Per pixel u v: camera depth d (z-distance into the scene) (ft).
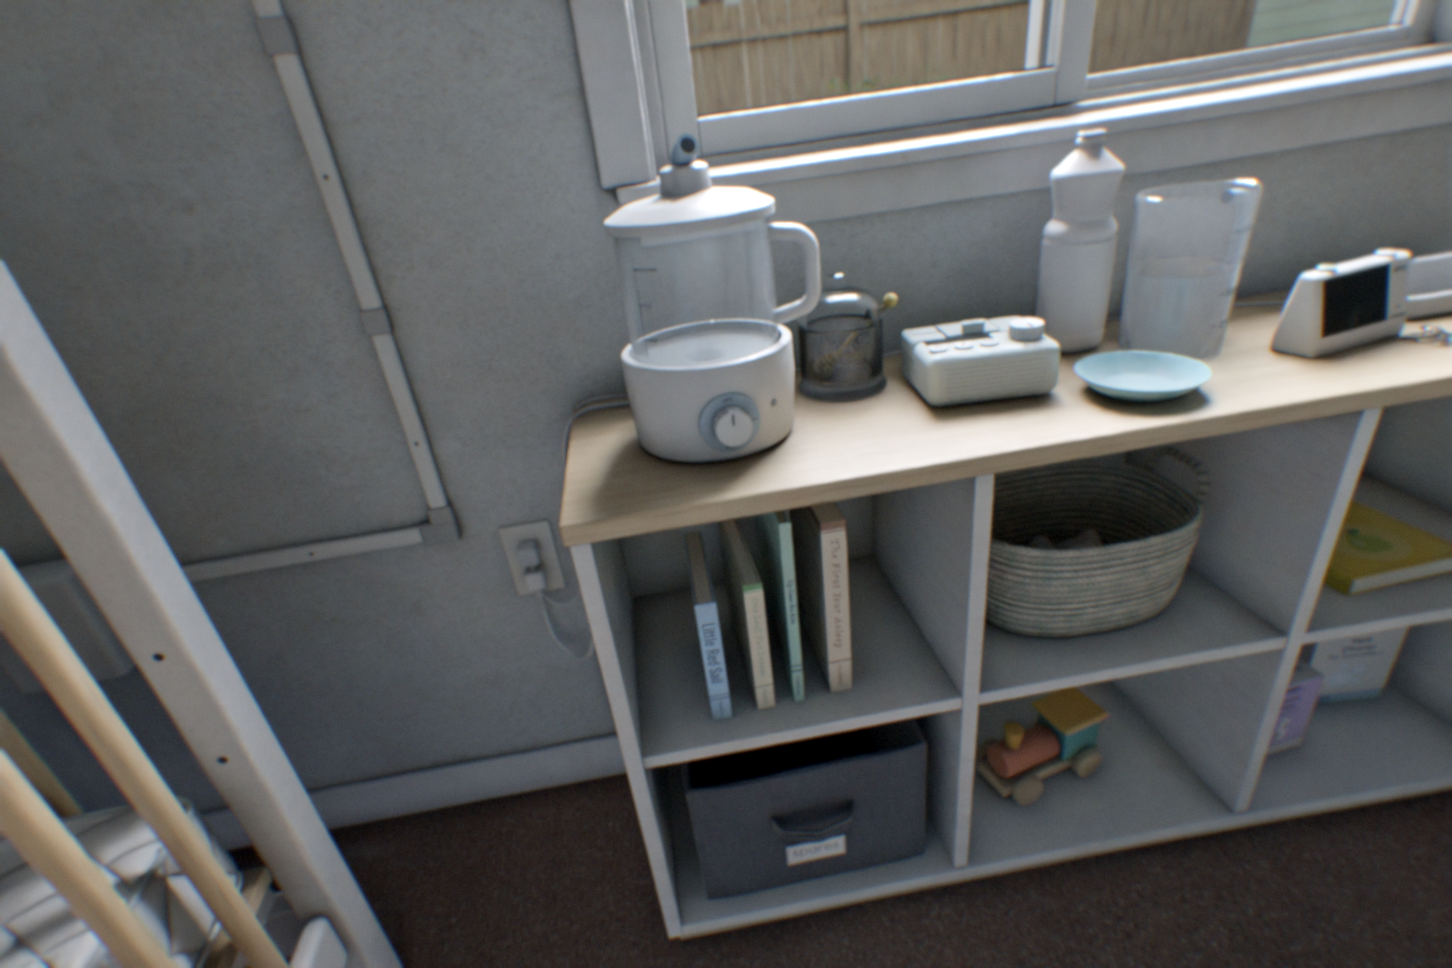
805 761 3.604
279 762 2.272
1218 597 2.903
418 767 3.811
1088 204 2.521
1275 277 3.184
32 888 1.872
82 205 2.481
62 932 1.749
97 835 1.997
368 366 2.844
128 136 2.410
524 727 3.781
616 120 2.525
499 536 3.258
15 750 2.073
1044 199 2.897
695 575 2.558
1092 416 2.254
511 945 3.199
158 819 1.833
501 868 3.546
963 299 3.039
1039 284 2.756
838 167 2.648
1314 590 2.570
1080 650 2.731
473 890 3.459
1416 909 2.918
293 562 3.133
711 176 2.608
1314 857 3.135
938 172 2.759
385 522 3.154
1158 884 3.102
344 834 3.843
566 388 2.990
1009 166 2.783
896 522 3.023
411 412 2.903
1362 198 3.073
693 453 2.251
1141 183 2.919
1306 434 2.453
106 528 1.762
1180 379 2.369
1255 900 3.005
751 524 3.311
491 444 3.057
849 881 3.039
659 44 2.774
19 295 1.622
